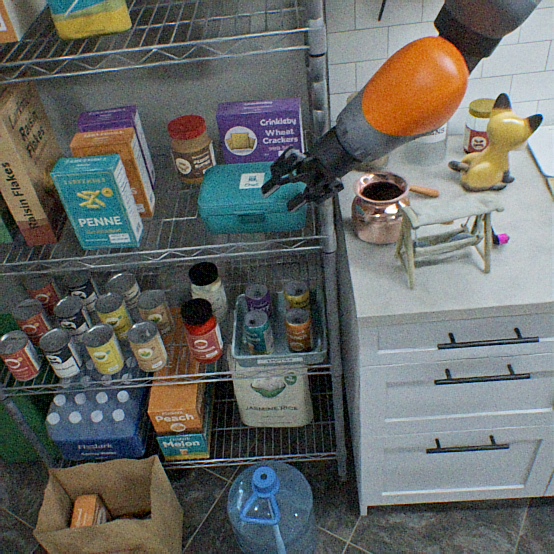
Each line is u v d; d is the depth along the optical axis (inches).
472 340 46.72
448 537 65.28
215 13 52.29
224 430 71.57
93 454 69.00
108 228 46.54
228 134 53.07
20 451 76.70
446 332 46.09
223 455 69.09
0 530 72.01
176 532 66.96
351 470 72.53
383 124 34.26
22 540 70.73
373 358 47.75
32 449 76.35
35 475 77.14
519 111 58.22
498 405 52.67
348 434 76.29
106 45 54.21
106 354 57.24
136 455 69.06
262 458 75.16
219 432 78.77
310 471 73.06
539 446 56.80
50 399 75.32
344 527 67.43
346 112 35.73
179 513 69.52
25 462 78.79
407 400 52.16
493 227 48.62
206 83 56.68
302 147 53.78
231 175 47.89
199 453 68.33
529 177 53.18
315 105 38.64
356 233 49.29
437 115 33.38
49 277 65.00
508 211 49.94
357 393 53.62
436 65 31.88
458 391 51.27
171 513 66.13
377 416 53.29
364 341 46.33
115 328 61.18
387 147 35.59
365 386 50.27
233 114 51.66
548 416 53.28
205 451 68.07
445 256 46.69
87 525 57.18
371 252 48.07
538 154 54.47
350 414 72.83
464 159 52.61
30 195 46.03
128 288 64.22
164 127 59.85
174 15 52.40
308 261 72.09
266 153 54.13
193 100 57.86
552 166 52.82
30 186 45.50
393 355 47.49
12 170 44.45
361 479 61.01
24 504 74.23
